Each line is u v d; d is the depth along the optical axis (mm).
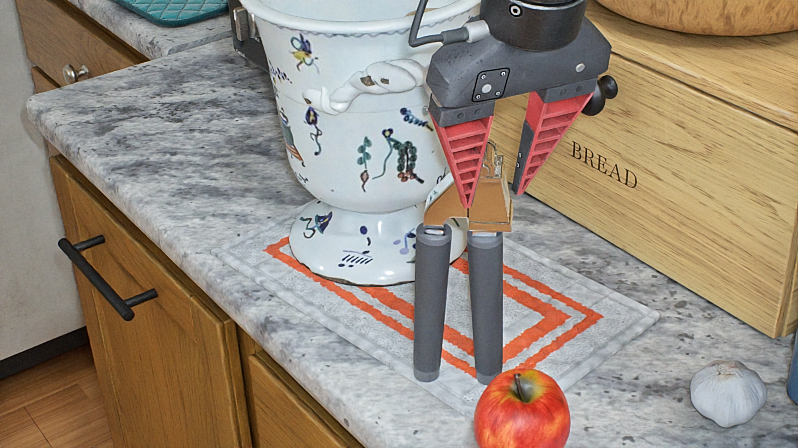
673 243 938
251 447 1131
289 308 945
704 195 891
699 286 930
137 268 1180
